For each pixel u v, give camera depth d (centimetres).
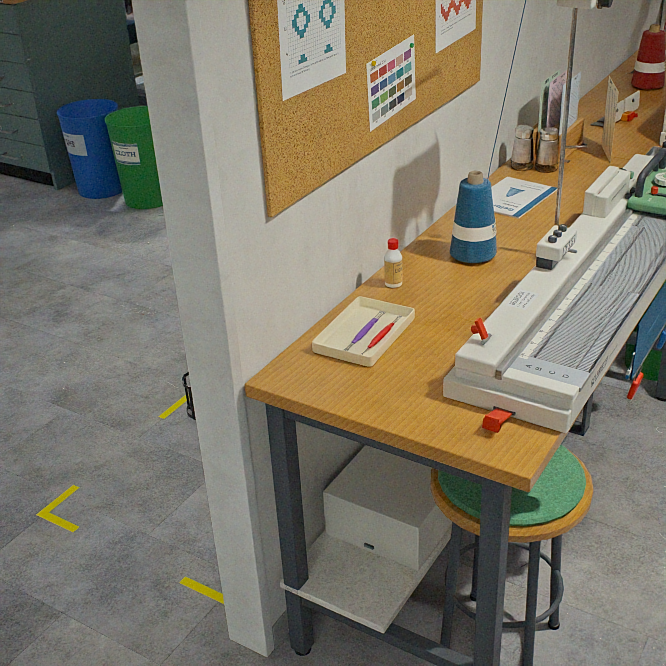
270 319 177.0
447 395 165.1
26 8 410.5
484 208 202.0
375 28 181.6
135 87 479.4
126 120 428.0
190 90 143.0
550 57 273.2
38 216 426.1
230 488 186.7
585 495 180.5
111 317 344.2
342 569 202.4
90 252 391.7
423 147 215.4
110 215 423.3
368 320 189.0
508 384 158.8
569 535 238.3
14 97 433.1
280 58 157.3
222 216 155.6
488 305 192.5
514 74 252.4
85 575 234.2
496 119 249.3
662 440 269.0
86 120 418.3
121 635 217.4
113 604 225.6
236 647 213.0
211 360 170.9
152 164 416.6
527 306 174.4
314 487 210.2
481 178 200.8
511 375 158.5
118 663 210.7
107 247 395.0
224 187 154.8
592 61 308.4
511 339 165.0
